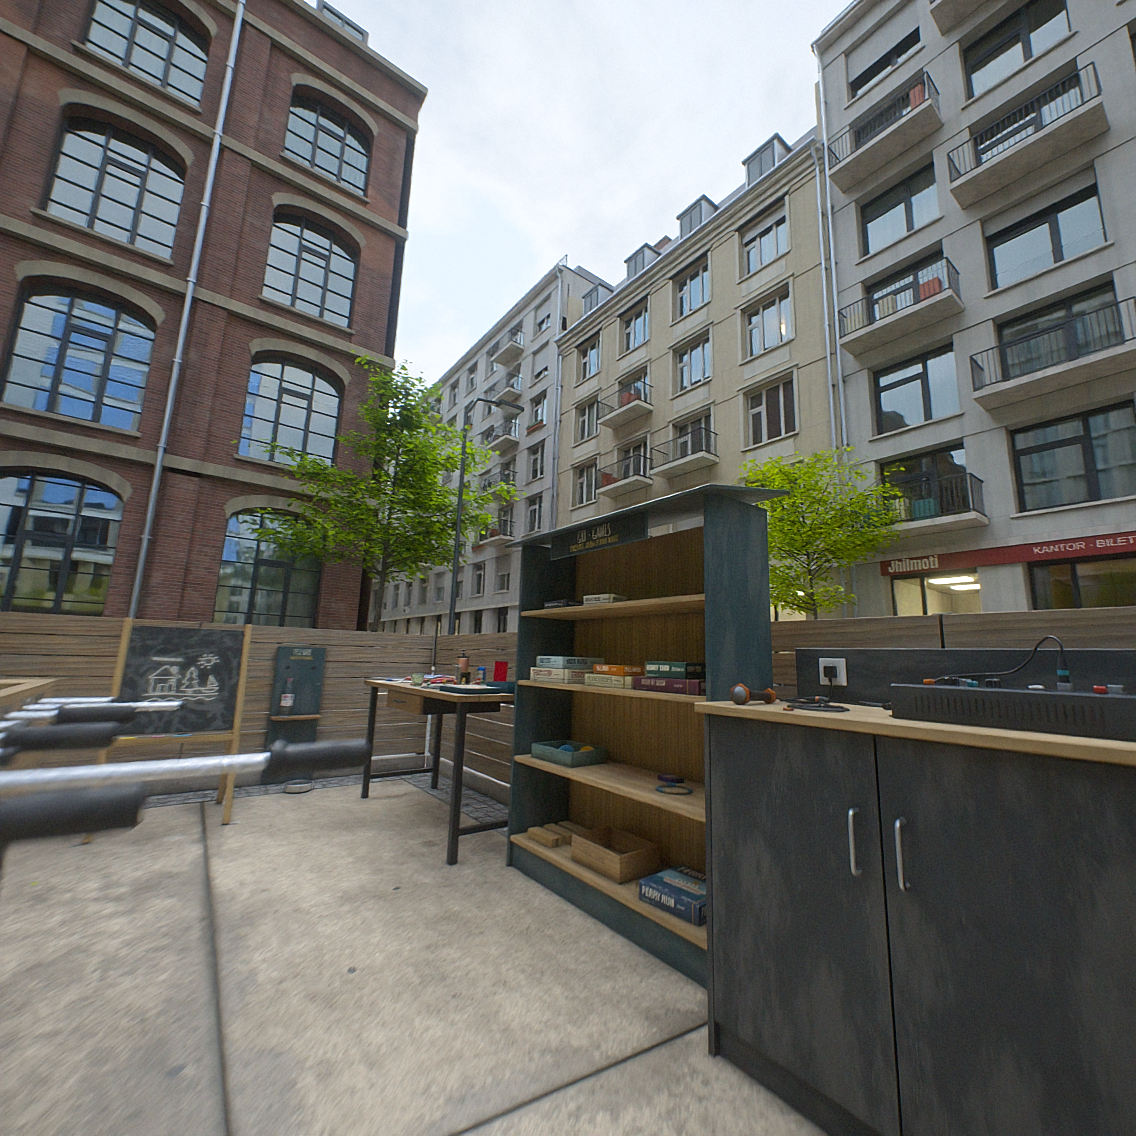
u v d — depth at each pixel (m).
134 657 2.884
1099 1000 0.807
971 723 1.052
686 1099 1.176
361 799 3.502
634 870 2.012
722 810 1.372
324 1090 1.169
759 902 1.259
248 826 2.898
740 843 1.319
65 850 2.480
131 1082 1.174
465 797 3.621
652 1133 1.088
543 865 2.271
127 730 2.780
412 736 4.514
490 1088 1.189
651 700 2.338
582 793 2.622
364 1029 1.363
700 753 2.093
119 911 1.927
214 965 1.626
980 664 1.392
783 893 1.216
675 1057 1.300
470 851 2.630
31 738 0.686
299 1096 1.151
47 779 0.489
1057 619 1.440
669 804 1.755
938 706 1.101
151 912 1.927
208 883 2.191
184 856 2.454
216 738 2.932
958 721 1.070
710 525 1.781
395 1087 1.183
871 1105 1.025
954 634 1.624
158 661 2.942
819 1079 1.104
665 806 1.767
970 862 0.953
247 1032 1.339
